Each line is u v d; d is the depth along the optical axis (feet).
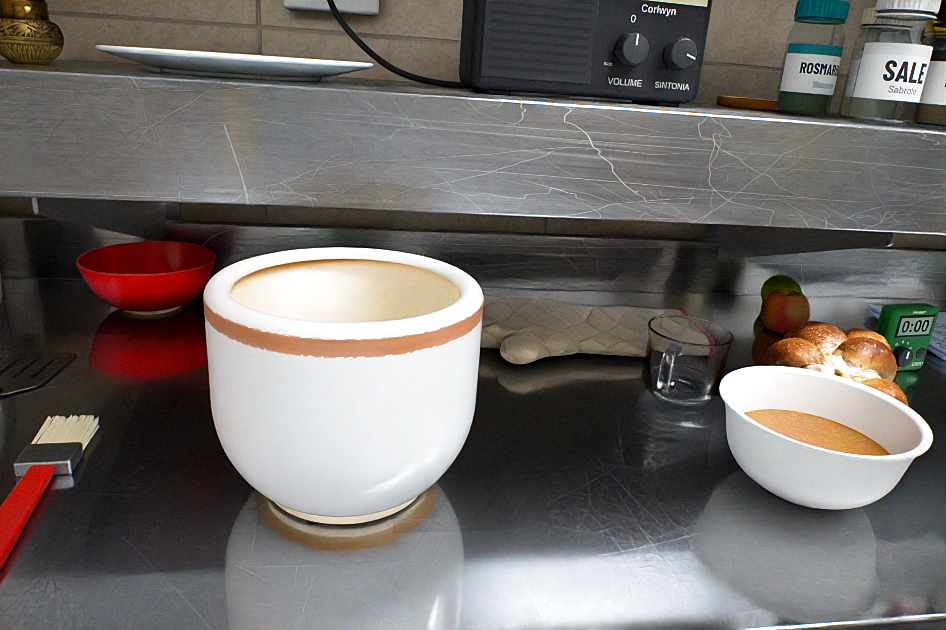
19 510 1.508
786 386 2.048
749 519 1.728
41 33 1.993
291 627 1.296
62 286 2.994
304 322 1.318
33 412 1.968
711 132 2.010
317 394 1.343
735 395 1.976
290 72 2.010
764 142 2.045
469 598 1.403
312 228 3.178
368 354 1.329
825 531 1.701
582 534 1.626
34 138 1.753
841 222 2.175
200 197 1.865
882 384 2.154
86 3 2.791
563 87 2.190
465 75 2.222
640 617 1.385
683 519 1.710
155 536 1.508
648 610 1.405
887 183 2.151
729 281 3.587
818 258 3.617
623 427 2.143
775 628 1.382
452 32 3.038
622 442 2.054
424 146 1.905
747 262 3.564
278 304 1.805
